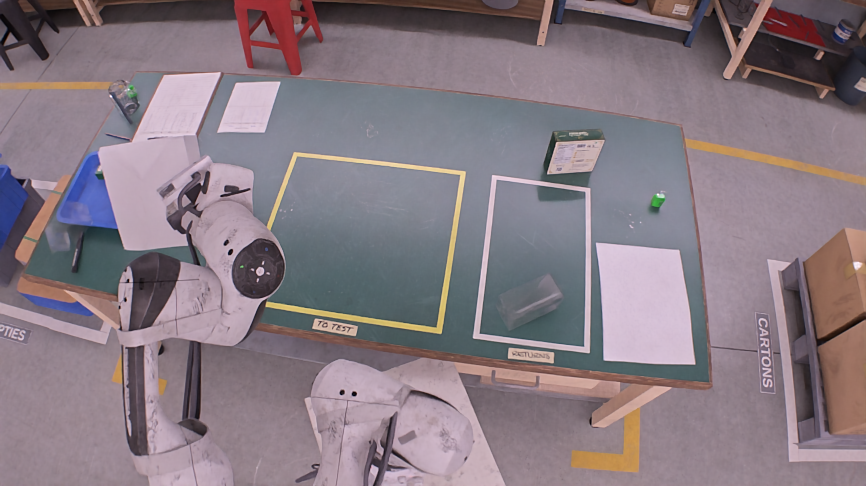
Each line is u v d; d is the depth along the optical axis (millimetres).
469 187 1305
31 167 2298
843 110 2586
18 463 1578
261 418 1731
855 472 1592
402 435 683
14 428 1644
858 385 1440
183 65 2643
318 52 2669
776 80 2673
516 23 2810
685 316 1131
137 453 527
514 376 1251
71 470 1588
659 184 1321
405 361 1655
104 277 1166
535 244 1225
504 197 1291
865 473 1587
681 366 1075
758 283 2009
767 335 1889
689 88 2587
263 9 2261
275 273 593
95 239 1220
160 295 540
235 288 565
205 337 603
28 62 2750
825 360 1651
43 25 2955
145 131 1399
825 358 1653
